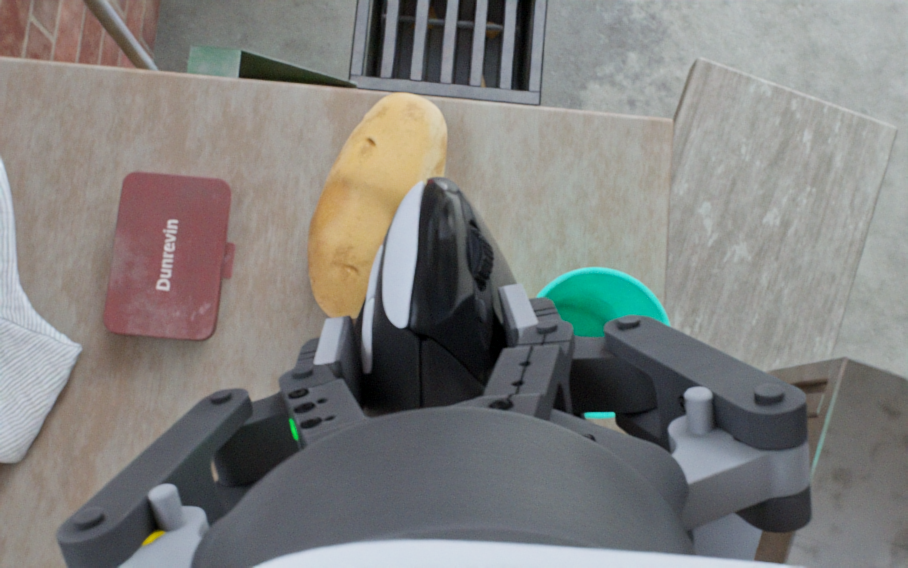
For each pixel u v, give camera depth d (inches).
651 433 7.42
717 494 5.88
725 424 6.25
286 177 21.30
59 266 20.77
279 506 4.07
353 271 19.20
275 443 7.79
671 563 2.82
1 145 21.13
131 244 20.29
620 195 21.58
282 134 21.45
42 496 19.99
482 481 3.81
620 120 21.86
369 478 3.93
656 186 21.65
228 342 20.67
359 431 4.41
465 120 21.70
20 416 19.71
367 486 3.86
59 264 20.77
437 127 19.70
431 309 8.54
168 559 5.99
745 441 6.06
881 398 21.73
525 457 4.08
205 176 21.22
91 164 21.15
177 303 20.14
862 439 21.57
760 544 23.00
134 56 36.96
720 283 33.90
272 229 21.10
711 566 2.82
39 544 19.84
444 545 2.91
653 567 2.80
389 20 53.71
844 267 34.20
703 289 33.84
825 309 33.93
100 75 21.48
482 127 21.69
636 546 3.69
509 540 3.39
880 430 21.62
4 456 19.60
